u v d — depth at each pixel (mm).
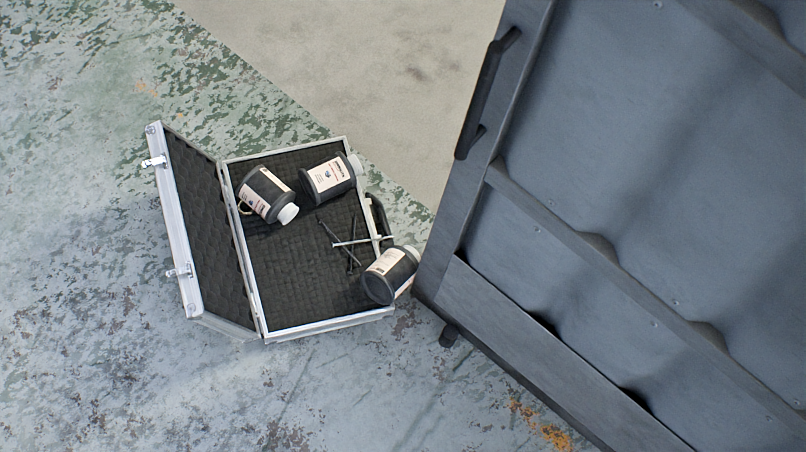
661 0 1382
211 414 2627
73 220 2794
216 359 2676
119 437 2599
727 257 1678
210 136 2889
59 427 2602
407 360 2688
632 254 1875
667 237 1761
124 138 2880
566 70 1637
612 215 1881
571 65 1620
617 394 2306
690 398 2096
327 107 2928
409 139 2902
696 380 2032
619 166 1722
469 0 3060
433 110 2934
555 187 1900
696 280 1788
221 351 2684
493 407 2651
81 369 2656
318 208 2766
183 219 2479
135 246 2774
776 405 1868
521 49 1668
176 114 2909
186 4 3030
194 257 2471
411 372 2678
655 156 1673
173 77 2948
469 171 2063
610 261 1937
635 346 2106
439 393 2661
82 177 2837
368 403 2647
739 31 1310
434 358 2692
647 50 1472
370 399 2651
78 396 2631
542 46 1680
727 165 1521
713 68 1438
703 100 1499
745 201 1548
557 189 1900
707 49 1407
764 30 1278
